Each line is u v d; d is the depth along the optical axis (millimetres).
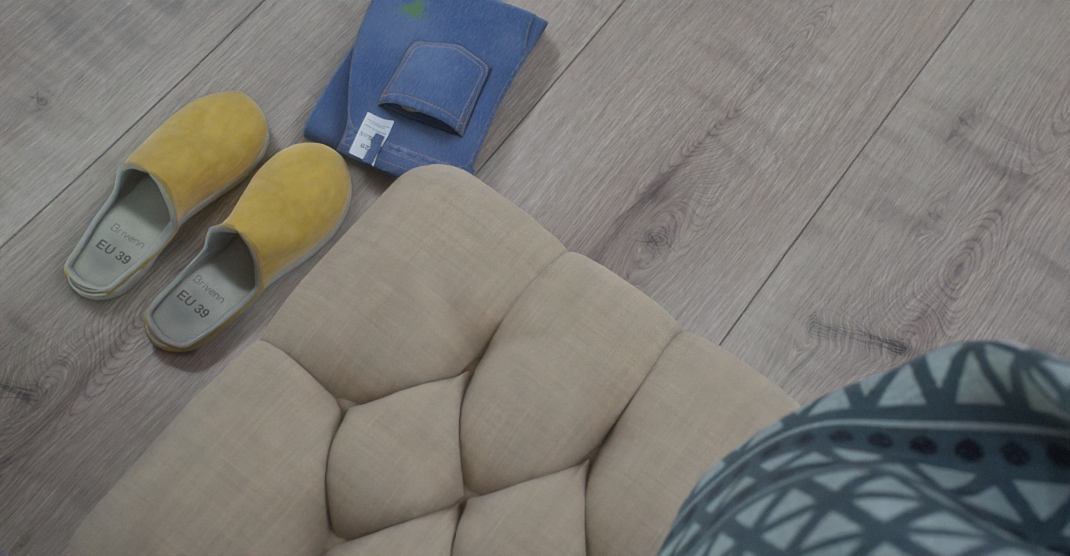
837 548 376
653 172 1259
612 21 1332
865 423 479
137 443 1119
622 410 757
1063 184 1275
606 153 1266
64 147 1236
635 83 1302
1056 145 1294
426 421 735
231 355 1156
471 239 786
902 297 1216
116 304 1172
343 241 796
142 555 698
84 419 1126
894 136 1290
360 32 1268
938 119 1301
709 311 1199
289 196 1159
